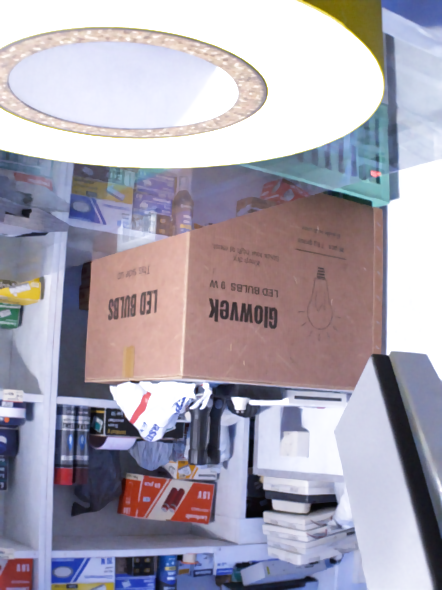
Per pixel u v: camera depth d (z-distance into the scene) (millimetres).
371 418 79
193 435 1844
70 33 115
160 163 176
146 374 1725
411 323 1892
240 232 1733
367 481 78
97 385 2326
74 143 164
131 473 2266
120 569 2094
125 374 1795
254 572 2341
